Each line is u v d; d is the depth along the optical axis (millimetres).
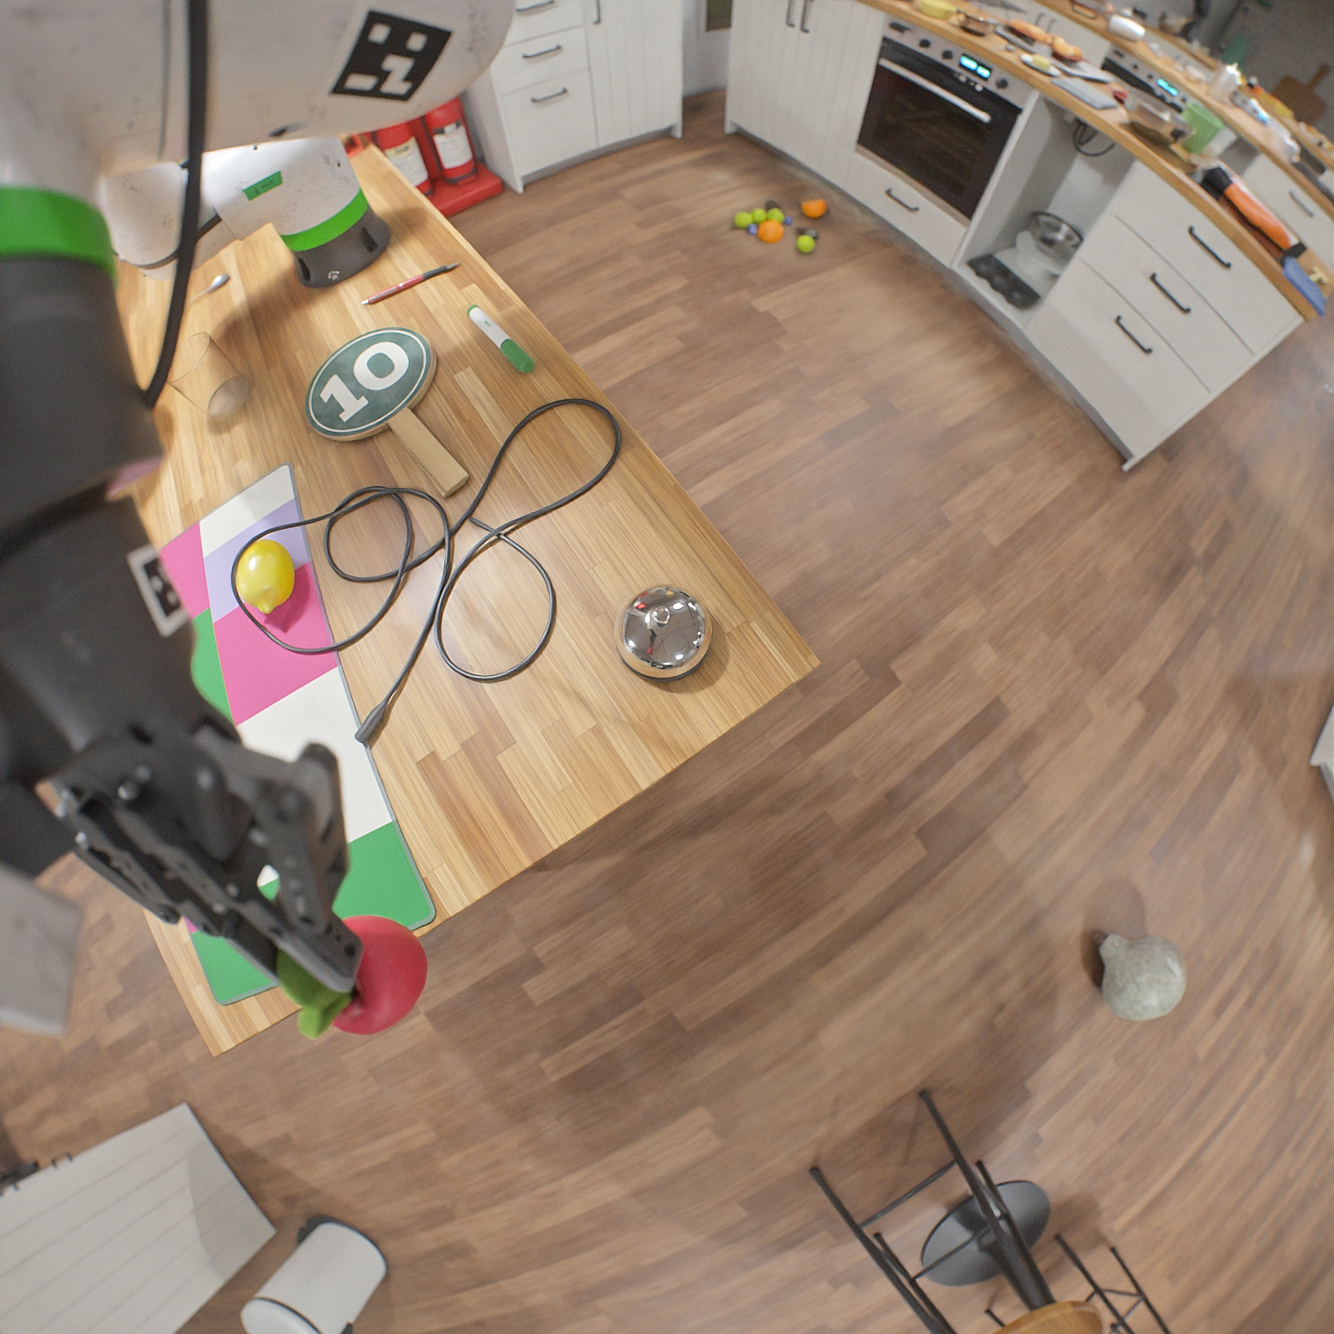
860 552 1487
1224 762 1327
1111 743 1351
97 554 81
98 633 81
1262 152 1124
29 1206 384
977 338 1707
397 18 78
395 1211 1013
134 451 83
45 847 71
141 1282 468
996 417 1616
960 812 1314
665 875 1283
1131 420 1437
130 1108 1008
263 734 451
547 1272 978
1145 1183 969
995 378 1660
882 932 1243
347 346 553
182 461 534
